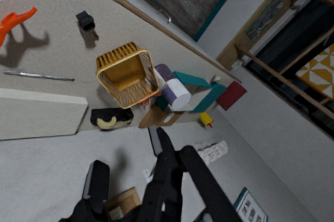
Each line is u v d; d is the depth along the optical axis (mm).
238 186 923
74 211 108
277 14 1378
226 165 1020
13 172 362
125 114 571
